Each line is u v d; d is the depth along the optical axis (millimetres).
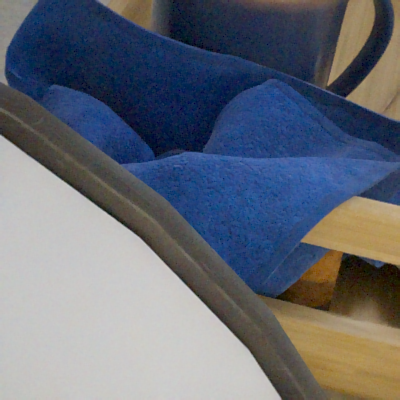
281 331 224
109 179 209
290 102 433
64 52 458
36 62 460
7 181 198
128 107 456
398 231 352
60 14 449
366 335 378
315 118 432
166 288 208
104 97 460
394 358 380
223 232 352
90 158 209
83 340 183
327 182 358
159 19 462
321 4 441
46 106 443
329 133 431
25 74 459
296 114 431
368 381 387
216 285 215
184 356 201
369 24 657
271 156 423
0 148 202
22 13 620
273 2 433
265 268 350
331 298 418
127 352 190
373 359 382
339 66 604
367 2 684
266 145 423
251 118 428
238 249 351
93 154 211
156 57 441
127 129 439
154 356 195
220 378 206
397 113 567
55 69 463
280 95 434
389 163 373
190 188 355
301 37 446
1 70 561
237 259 351
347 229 355
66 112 433
